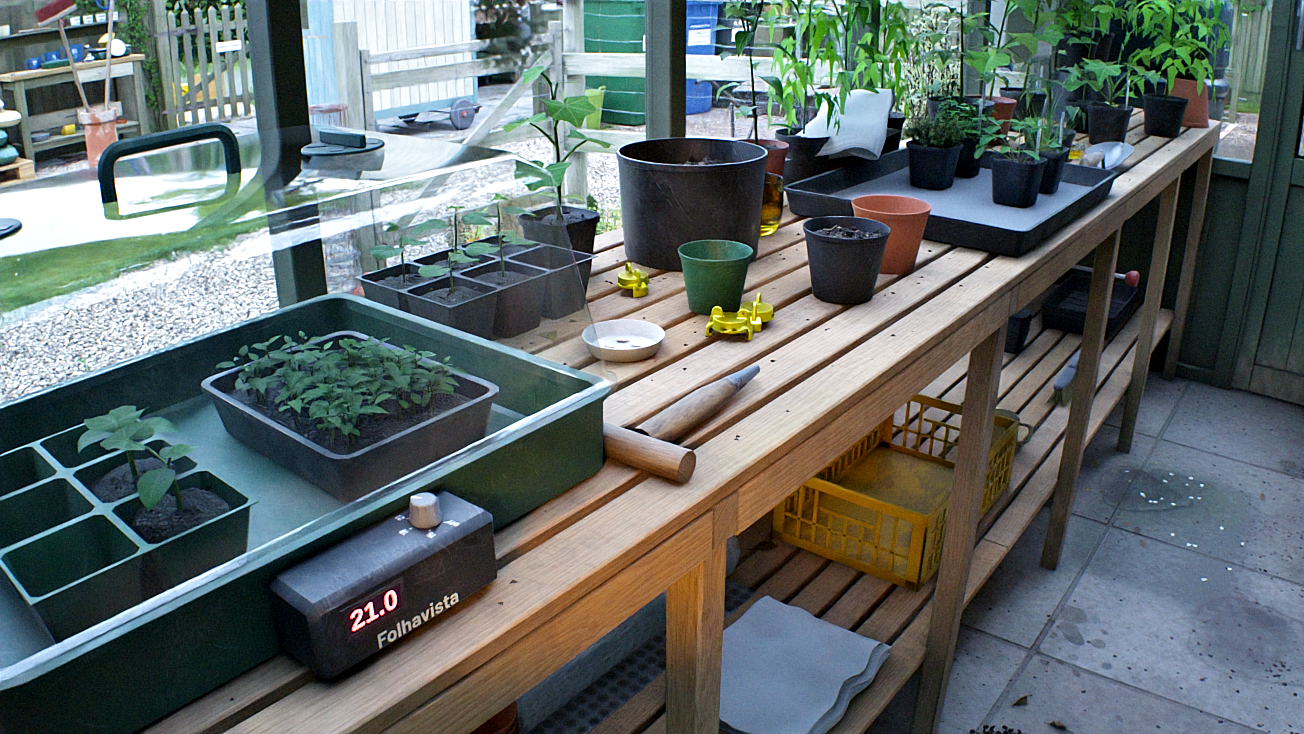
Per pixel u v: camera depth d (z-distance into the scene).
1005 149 1.603
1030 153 1.589
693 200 1.283
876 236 1.221
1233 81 8.938
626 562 0.722
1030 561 2.223
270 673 0.578
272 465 0.795
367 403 0.820
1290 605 1.994
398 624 0.598
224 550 0.640
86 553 0.617
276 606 0.572
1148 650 1.896
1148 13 2.340
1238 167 2.880
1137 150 2.279
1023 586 2.132
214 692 0.558
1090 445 2.757
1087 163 1.890
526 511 0.755
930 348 1.124
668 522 0.755
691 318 1.188
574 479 0.793
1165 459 2.666
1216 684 1.778
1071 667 1.869
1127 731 1.682
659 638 1.634
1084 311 3.044
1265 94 2.752
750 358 1.058
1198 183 2.928
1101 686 1.805
